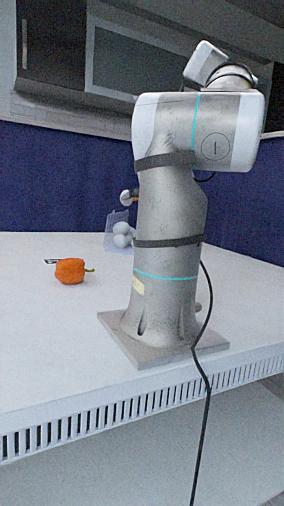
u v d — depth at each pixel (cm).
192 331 53.1
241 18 246.2
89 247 130.5
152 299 50.4
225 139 42.7
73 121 215.0
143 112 45.2
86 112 217.6
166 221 47.0
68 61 176.5
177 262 48.6
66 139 154.0
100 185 167.4
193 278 51.3
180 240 47.4
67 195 160.8
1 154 142.4
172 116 43.9
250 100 41.8
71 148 156.1
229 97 42.8
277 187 126.3
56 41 171.2
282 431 108.2
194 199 46.8
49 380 41.6
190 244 48.0
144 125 45.3
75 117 215.0
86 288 79.3
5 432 32.9
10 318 58.8
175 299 50.1
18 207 150.9
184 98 44.3
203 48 70.6
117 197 174.3
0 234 142.6
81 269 80.3
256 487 86.5
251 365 51.9
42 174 152.5
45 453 91.5
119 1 203.0
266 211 131.4
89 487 82.4
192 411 114.3
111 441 97.8
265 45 263.5
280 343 58.7
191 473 89.1
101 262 107.1
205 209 49.6
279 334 61.9
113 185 171.8
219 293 84.4
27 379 41.4
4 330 54.0
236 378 50.4
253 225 139.3
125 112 227.5
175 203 46.2
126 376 43.9
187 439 101.2
